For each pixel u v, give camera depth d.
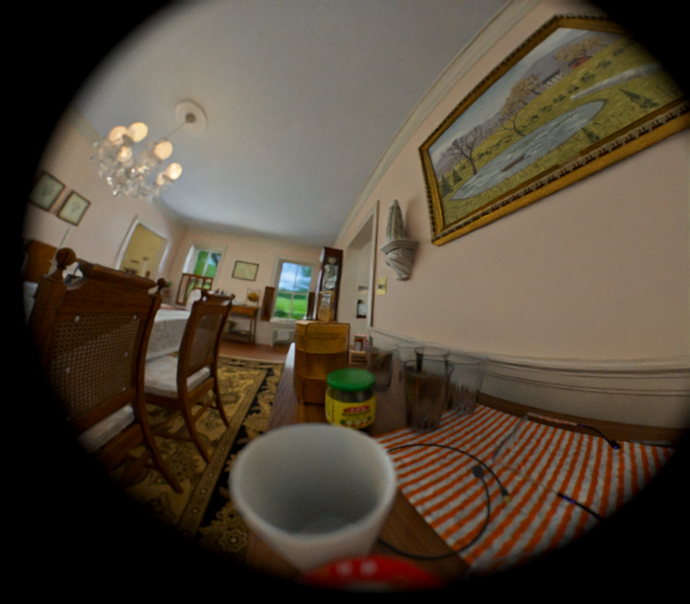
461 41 0.291
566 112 0.148
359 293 3.965
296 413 0.213
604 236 0.150
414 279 0.726
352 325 2.036
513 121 0.297
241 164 1.252
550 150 0.223
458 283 0.498
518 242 0.334
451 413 0.228
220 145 0.940
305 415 0.213
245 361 1.627
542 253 0.275
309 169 1.481
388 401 0.300
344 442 0.076
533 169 0.276
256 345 2.486
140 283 0.185
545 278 0.263
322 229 2.853
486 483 0.056
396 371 0.503
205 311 0.515
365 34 0.311
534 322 0.265
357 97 0.768
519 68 0.195
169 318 0.556
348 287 2.161
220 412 0.499
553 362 0.186
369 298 1.154
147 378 0.220
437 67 0.502
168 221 1.759
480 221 0.418
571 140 0.167
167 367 0.372
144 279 0.201
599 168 0.133
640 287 0.083
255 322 2.700
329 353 0.302
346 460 0.068
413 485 0.074
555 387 0.169
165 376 0.307
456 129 0.544
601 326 0.137
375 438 0.168
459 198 0.524
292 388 0.310
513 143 0.316
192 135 0.701
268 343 2.740
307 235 3.101
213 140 0.856
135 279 0.167
